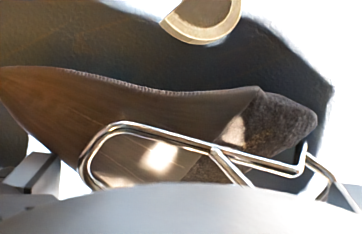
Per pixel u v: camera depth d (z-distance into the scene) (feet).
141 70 0.681
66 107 0.583
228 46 0.666
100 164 0.617
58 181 0.622
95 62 0.682
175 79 0.680
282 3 0.649
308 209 0.196
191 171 0.634
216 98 0.617
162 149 0.617
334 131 0.683
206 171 0.637
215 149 0.607
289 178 0.702
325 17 0.650
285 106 0.637
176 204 0.188
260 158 0.623
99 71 0.684
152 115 0.605
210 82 0.678
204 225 0.171
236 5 0.587
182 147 0.603
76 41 0.677
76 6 0.667
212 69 0.674
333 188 0.611
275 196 0.203
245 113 0.623
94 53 0.679
